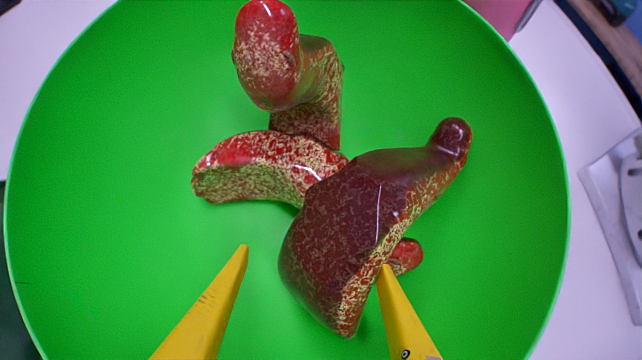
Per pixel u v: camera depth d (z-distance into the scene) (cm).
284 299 20.6
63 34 31.1
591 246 24.5
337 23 21.7
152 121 20.8
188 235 21.3
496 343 11.5
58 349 9.3
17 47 30.5
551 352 20.9
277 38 10.9
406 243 18.0
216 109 23.7
